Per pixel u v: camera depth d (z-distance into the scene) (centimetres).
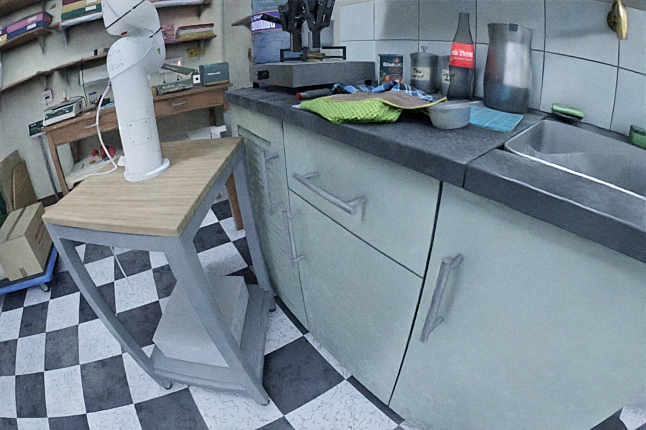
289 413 61.1
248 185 83.1
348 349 66.1
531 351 25.1
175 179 51.7
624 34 27.2
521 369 26.4
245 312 84.5
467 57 55.9
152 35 50.4
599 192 20.3
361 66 79.0
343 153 45.9
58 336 55.9
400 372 49.5
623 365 14.2
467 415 35.7
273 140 66.0
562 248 21.7
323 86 85.5
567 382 20.3
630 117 40.5
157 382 56.5
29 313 55.4
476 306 31.6
